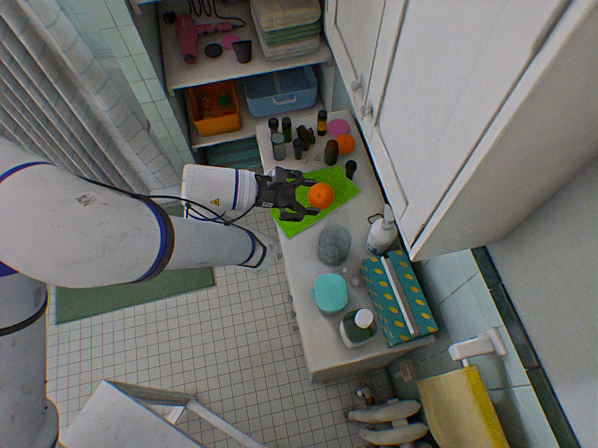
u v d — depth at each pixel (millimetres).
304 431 1718
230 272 2039
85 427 961
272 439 1707
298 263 1166
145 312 1957
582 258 540
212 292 1995
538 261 631
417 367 1356
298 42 1532
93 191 432
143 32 1362
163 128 1681
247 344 1881
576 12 274
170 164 1922
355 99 835
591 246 521
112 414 972
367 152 1401
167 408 1768
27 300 526
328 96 1846
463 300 906
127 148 1712
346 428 1720
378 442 1221
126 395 991
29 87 1327
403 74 588
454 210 533
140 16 1370
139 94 1494
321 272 1153
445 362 1094
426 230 610
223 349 1873
